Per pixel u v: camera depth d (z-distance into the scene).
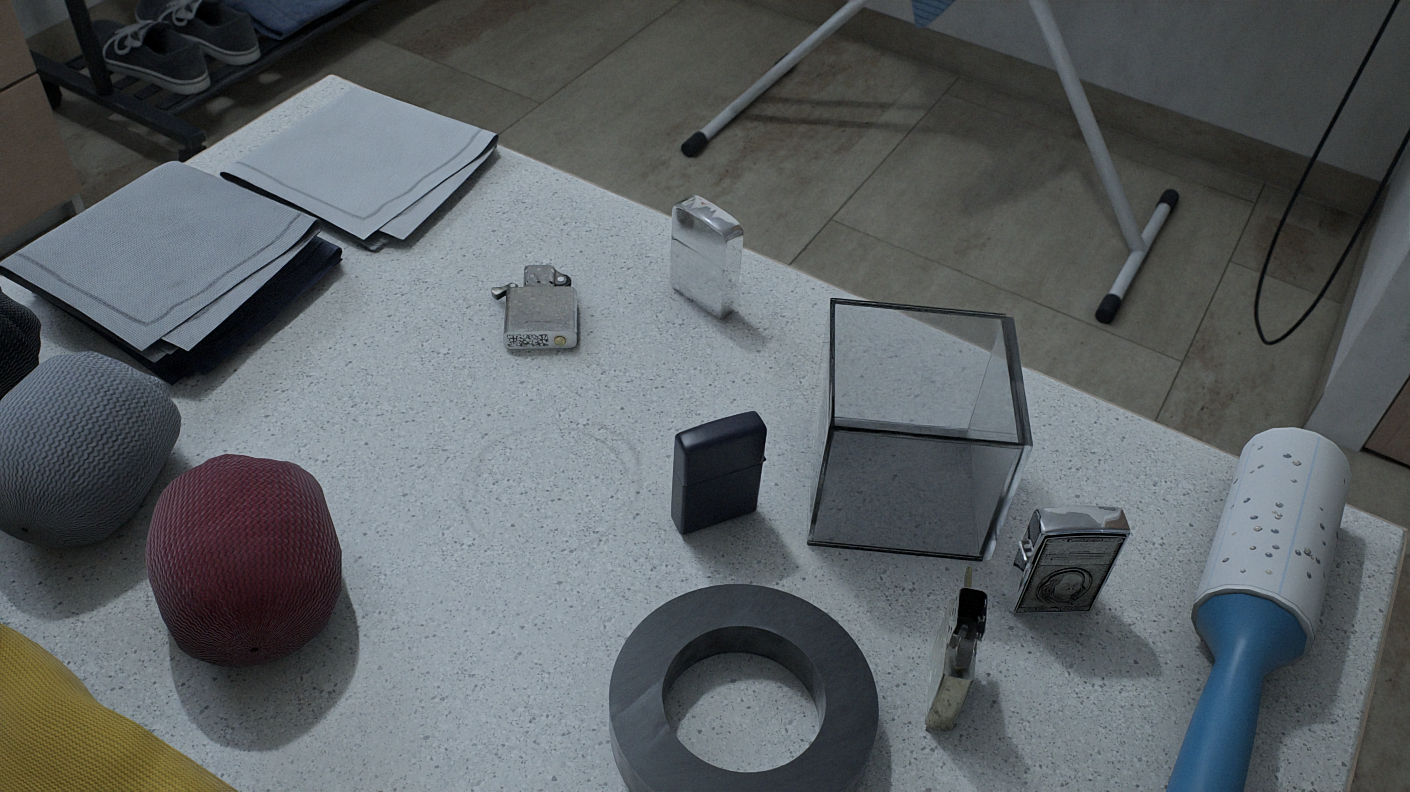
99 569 0.487
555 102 2.193
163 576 0.429
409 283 0.621
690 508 0.500
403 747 0.440
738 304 0.622
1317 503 0.489
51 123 1.746
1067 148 2.175
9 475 0.454
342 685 0.456
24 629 0.465
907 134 2.182
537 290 0.605
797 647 0.456
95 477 0.465
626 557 0.506
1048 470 0.552
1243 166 2.137
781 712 0.458
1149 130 2.192
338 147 0.690
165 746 0.379
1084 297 1.881
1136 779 0.445
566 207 0.673
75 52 2.221
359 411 0.556
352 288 0.616
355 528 0.509
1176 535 0.529
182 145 2.043
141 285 0.574
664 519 0.521
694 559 0.507
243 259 0.591
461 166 0.681
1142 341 1.815
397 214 0.648
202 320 0.559
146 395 0.493
